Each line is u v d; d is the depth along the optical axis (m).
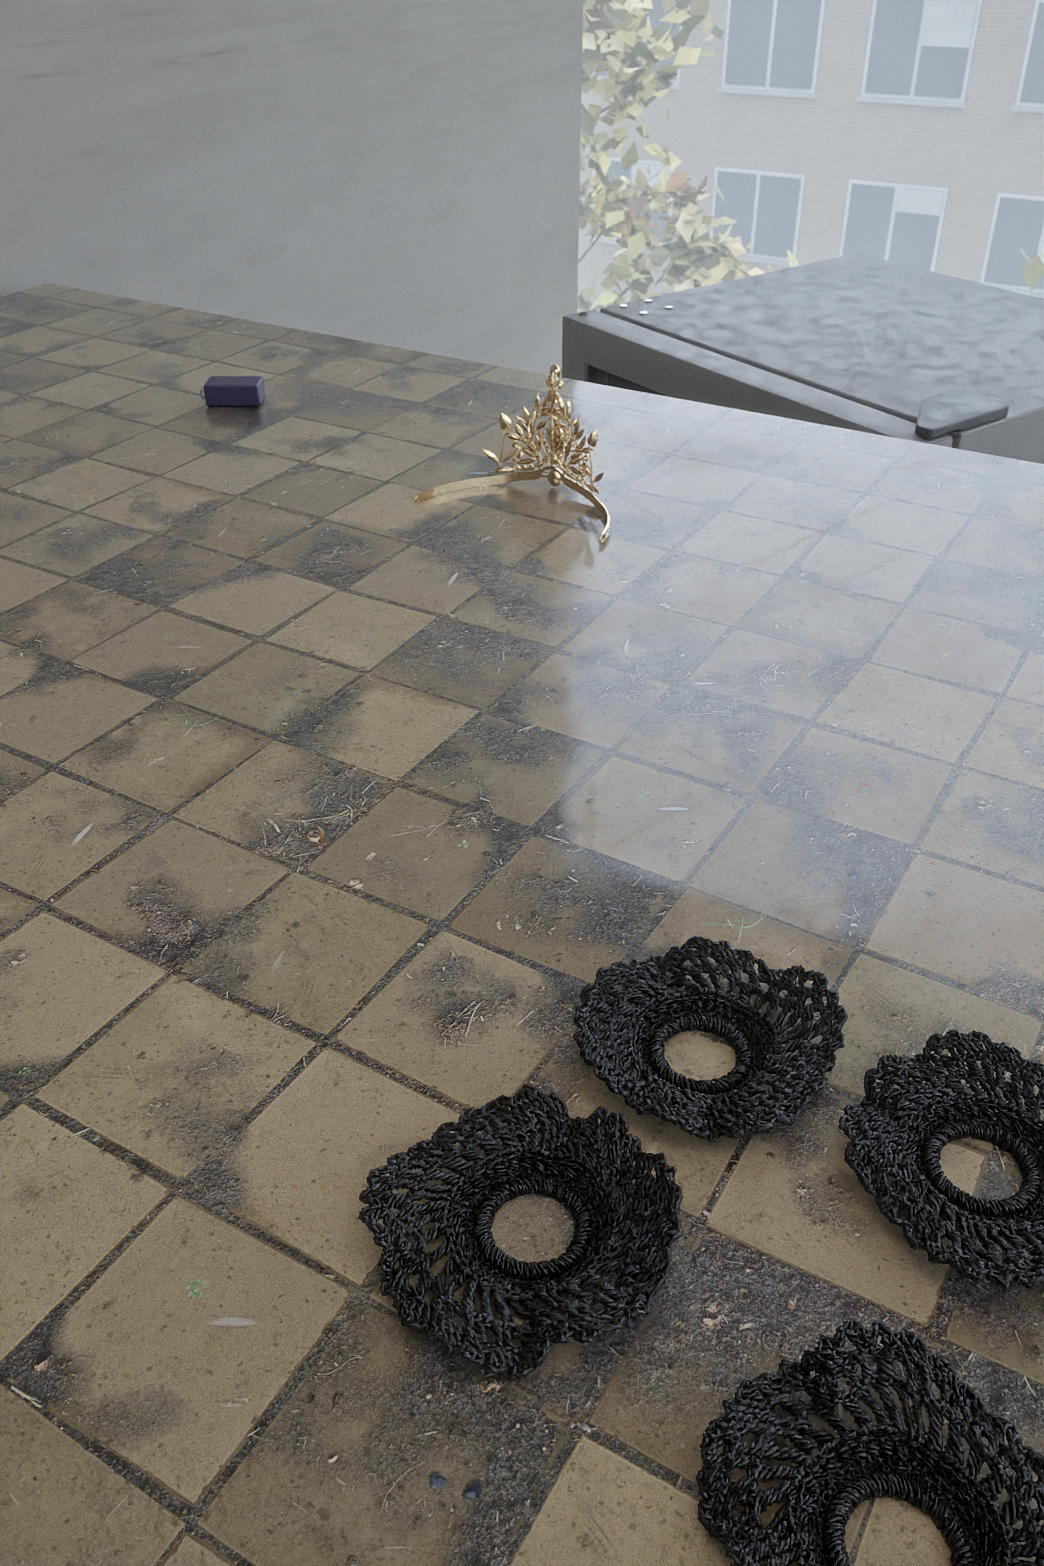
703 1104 0.431
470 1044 0.467
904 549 0.808
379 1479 0.340
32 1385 0.362
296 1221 0.406
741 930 0.516
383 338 1.945
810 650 0.703
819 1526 0.328
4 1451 0.347
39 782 0.606
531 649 0.707
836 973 0.496
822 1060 0.445
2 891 0.540
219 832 0.573
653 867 0.550
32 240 1.378
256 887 0.541
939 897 0.532
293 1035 0.471
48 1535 0.330
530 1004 0.483
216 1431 0.351
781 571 0.784
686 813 0.581
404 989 0.490
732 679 0.679
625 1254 0.384
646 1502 0.335
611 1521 0.331
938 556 0.799
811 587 0.766
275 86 1.609
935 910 0.525
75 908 0.531
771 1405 0.348
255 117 1.596
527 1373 0.360
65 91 1.360
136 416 1.022
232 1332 0.375
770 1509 0.333
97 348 1.172
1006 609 0.741
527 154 2.129
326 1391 0.360
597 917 0.523
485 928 0.518
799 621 0.731
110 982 0.495
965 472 0.912
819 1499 0.333
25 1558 0.325
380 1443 0.348
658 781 0.602
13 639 0.721
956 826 0.572
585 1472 0.341
